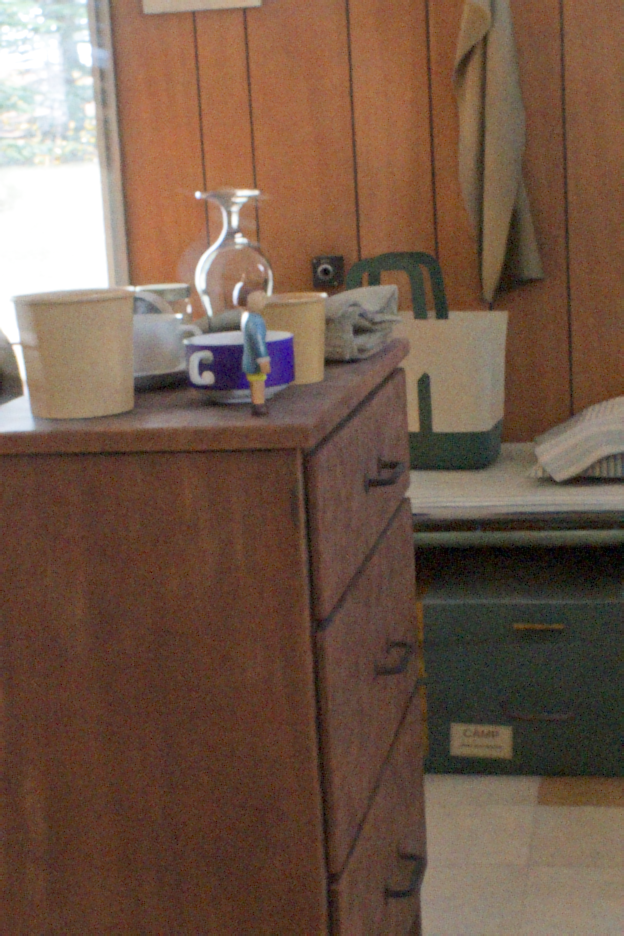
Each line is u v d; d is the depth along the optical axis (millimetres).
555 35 3234
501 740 2812
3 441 1506
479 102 3201
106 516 1515
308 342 1699
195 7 3333
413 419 3031
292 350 1605
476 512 2773
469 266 3345
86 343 1533
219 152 3392
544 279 3323
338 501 1585
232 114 3373
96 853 1578
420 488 2908
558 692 2780
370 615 1759
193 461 1490
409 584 2061
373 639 1776
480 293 3325
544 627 2747
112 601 1529
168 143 3407
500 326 3036
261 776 1534
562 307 3327
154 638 1528
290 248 3402
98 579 1527
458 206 3327
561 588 2834
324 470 1517
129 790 1560
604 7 3209
